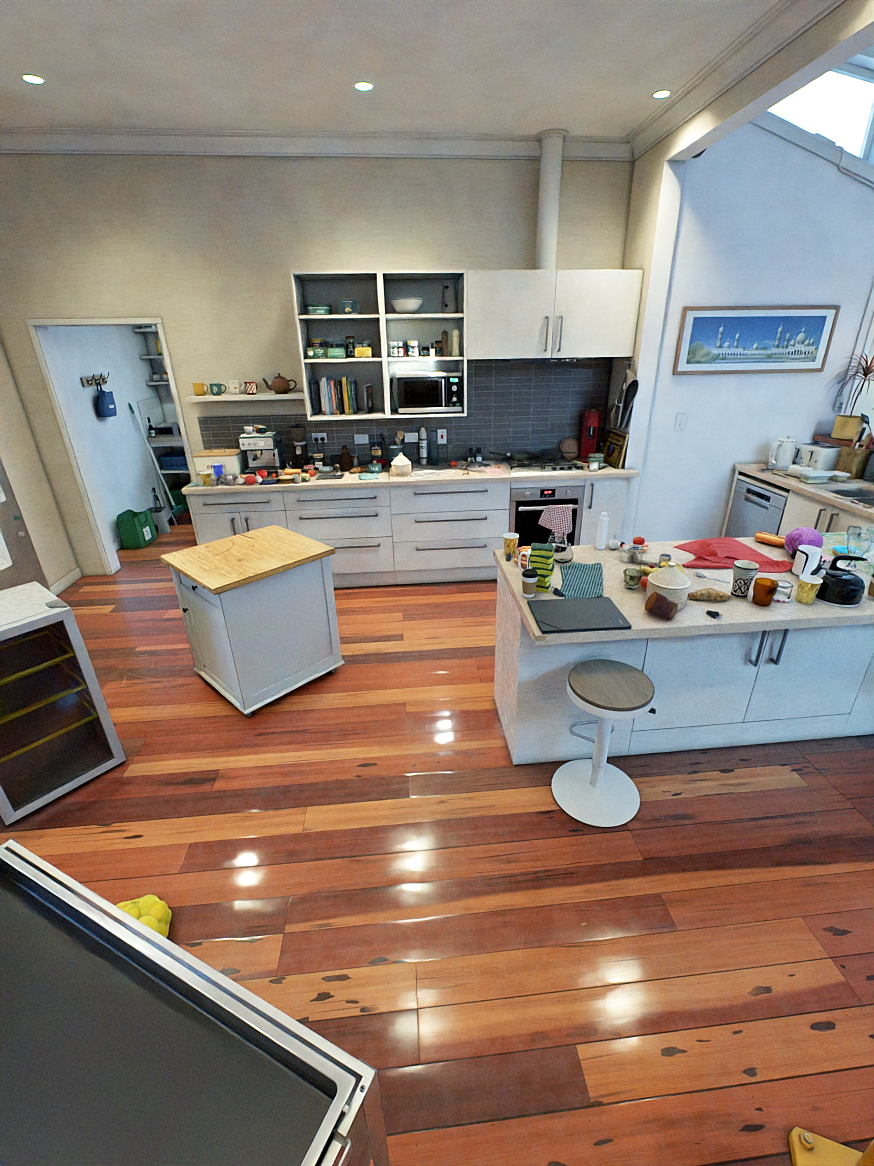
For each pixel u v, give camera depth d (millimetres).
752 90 2488
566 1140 1299
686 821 2161
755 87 2467
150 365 6111
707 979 1624
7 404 3821
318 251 3750
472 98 2951
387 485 3895
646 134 3412
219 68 2586
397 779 2393
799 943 1716
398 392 3847
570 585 2174
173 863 2017
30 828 2173
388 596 4132
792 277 3708
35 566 2999
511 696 2414
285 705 2897
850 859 1991
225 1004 851
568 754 2469
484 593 4157
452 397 3899
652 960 1677
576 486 4061
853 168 3446
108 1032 871
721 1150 1278
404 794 2313
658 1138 1300
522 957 1691
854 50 2053
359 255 3785
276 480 3935
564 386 4307
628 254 3872
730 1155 1270
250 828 2160
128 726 2753
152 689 3050
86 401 4805
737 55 2486
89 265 3652
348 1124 745
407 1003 1577
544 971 1652
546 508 4052
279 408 4171
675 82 2798
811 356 3941
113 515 5158
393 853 2045
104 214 3540
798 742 2573
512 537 2512
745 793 2289
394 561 4186
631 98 2977
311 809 2245
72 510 4347
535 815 2200
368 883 1932
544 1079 1409
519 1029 1513
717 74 2654
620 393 4000
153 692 3023
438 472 4115
